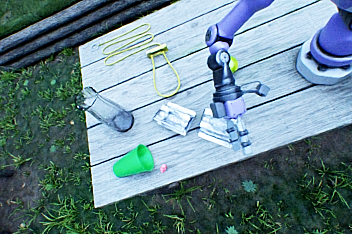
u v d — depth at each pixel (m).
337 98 0.561
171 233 1.217
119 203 1.361
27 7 1.821
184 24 0.798
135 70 0.779
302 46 0.592
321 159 1.155
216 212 1.196
